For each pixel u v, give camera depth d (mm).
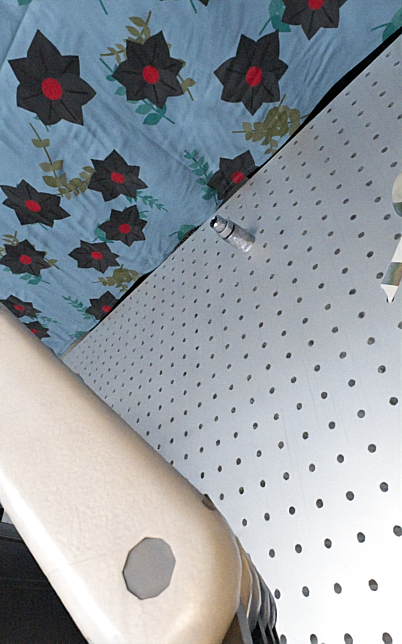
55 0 368
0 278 654
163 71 419
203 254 541
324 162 414
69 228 581
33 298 698
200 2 375
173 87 433
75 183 521
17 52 394
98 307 731
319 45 422
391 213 319
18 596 314
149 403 496
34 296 694
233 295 447
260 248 442
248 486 323
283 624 255
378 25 404
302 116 472
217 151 502
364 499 247
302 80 446
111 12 375
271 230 439
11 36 385
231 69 421
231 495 333
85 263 649
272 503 298
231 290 454
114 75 424
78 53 405
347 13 396
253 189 505
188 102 447
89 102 438
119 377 594
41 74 411
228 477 344
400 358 266
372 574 227
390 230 314
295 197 429
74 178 517
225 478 346
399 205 283
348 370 293
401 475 236
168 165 506
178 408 443
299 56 429
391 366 268
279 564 274
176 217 581
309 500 276
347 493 259
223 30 395
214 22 389
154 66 415
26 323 771
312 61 435
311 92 458
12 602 307
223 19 389
